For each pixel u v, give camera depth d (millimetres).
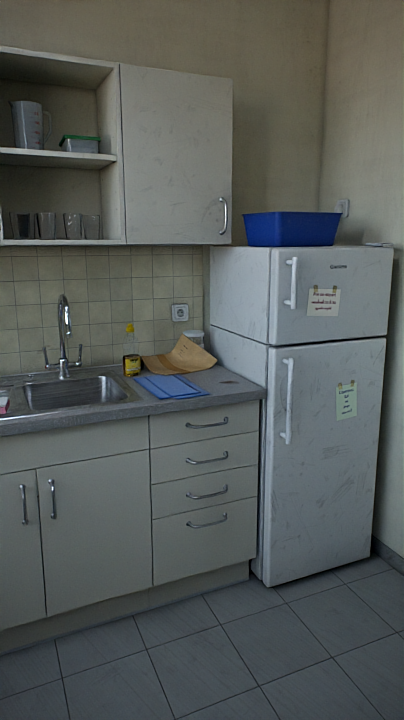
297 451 2071
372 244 2090
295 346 1972
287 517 2121
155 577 2001
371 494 2290
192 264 2407
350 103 2353
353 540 2303
